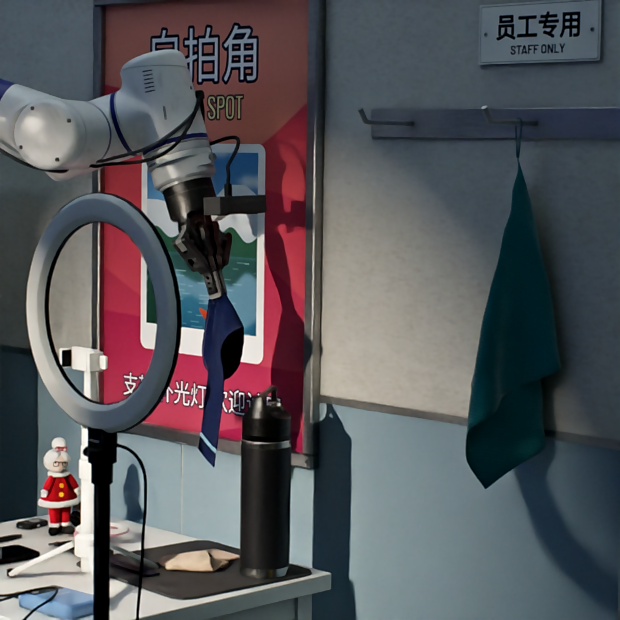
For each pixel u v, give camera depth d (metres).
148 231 1.783
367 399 2.544
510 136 2.326
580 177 2.251
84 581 2.475
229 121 2.725
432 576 2.466
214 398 2.539
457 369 2.416
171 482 2.875
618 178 2.208
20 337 3.171
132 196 2.908
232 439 2.747
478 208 2.376
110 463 1.859
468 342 2.400
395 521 2.513
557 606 2.307
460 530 2.424
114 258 2.951
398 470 2.504
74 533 2.709
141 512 2.936
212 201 2.452
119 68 2.918
